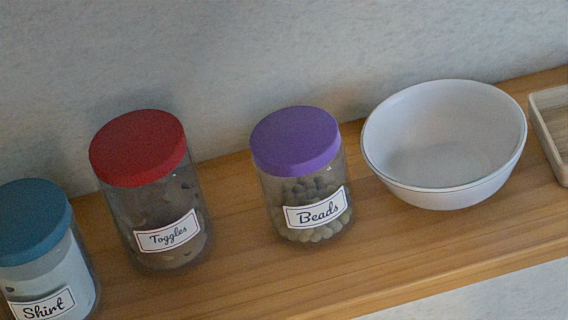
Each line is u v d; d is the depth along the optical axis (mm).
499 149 984
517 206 964
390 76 1026
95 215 975
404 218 960
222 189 990
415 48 1016
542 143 1000
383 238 946
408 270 923
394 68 1022
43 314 856
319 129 904
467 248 936
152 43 925
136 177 852
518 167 994
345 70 1006
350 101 1029
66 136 951
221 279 922
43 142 946
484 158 988
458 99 997
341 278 919
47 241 826
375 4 975
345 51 994
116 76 932
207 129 996
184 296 912
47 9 873
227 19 936
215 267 931
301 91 1005
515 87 1062
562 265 1253
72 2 877
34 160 954
